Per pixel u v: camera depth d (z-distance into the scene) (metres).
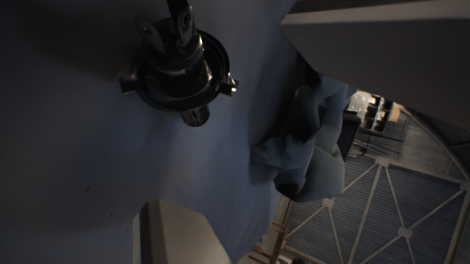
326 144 0.467
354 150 7.309
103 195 0.121
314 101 0.310
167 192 0.170
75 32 0.089
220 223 0.285
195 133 0.181
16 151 0.083
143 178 0.144
